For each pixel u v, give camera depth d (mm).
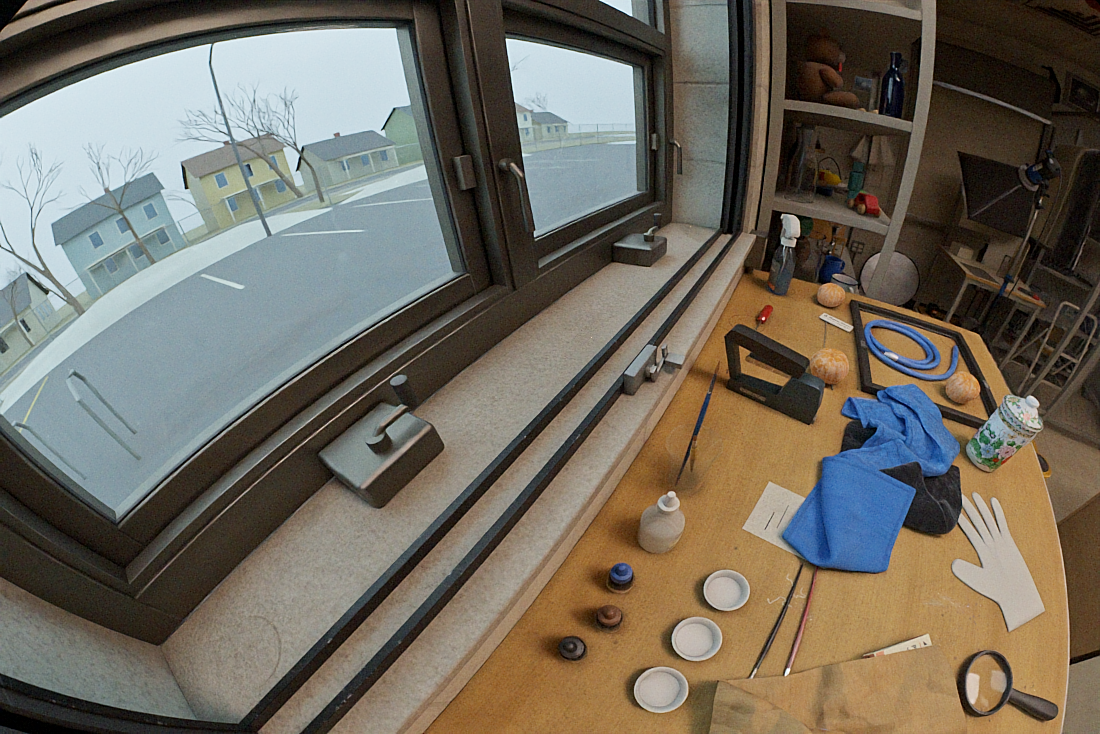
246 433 253
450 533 267
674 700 244
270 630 196
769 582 325
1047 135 795
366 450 289
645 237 621
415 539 264
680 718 232
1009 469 348
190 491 215
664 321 479
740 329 493
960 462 384
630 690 260
